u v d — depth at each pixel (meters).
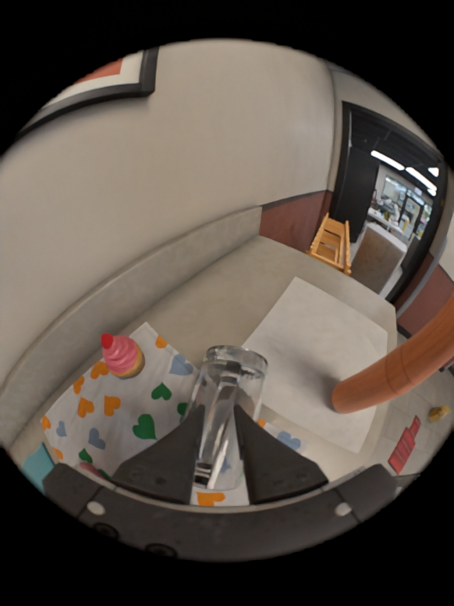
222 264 0.393
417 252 0.796
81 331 0.195
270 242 0.472
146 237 0.244
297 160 0.482
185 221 0.290
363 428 0.131
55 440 0.096
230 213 0.377
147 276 0.263
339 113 0.453
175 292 0.332
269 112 0.224
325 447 0.131
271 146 0.327
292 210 0.706
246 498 0.092
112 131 0.092
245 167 0.316
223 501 0.089
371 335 0.244
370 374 0.114
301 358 0.231
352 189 1.843
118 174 0.146
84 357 0.214
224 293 0.328
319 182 0.895
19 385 0.087
